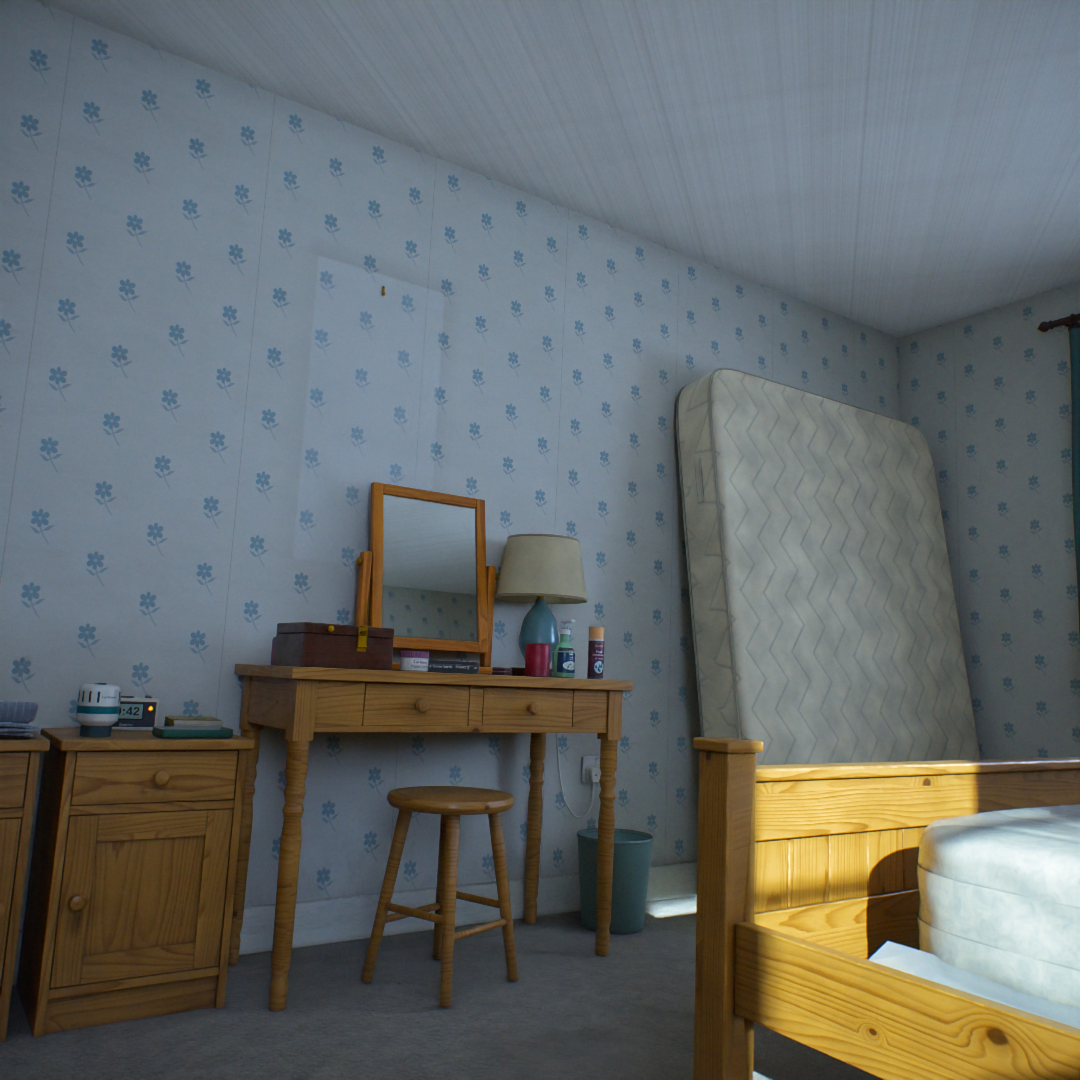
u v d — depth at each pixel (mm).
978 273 3662
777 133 2793
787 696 3132
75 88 2398
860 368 4178
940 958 1414
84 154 2395
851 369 4139
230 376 2554
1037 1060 1100
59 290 2330
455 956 2481
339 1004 2092
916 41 2372
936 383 4171
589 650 2672
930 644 3676
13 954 1830
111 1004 1929
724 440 3272
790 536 3342
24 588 2222
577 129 2818
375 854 2657
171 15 2397
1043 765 2096
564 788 3048
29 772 1875
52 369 2303
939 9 2258
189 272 2518
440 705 2327
